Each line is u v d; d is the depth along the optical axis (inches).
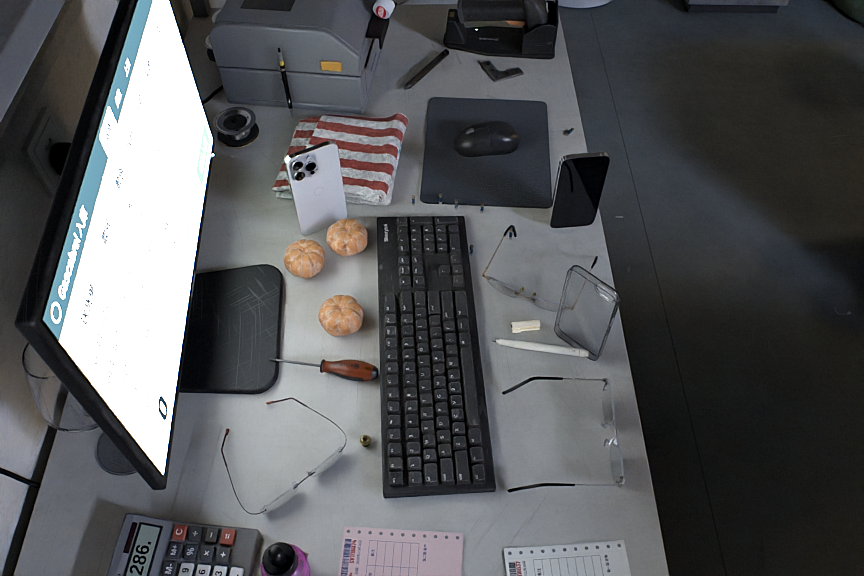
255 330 39.06
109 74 26.80
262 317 39.56
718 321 77.74
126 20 28.89
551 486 34.31
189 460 35.12
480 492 33.97
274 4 46.59
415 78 51.80
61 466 34.90
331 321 38.21
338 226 41.96
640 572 31.90
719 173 91.14
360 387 37.52
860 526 64.30
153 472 28.79
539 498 33.97
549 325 39.76
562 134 48.96
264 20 45.57
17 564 32.07
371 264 42.33
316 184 40.92
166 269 32.06
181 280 34.20
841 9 112.29
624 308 78.80
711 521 64.79
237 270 41.50
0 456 32.42
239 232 43.84
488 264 40.74
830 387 72.85
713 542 63.66
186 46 55.13
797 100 99.78
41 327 20.48
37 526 33.12
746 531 64.20
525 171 46.69
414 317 39.42
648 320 77.85
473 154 47.31
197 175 38.17
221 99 51.30
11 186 33.59
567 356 38.59
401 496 33.75
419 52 54.45
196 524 32.71
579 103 99.20
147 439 28.25
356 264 42.34
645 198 88.55
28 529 33.03
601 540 32.77
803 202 88.17
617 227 85.75
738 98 99.96
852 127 96.48
